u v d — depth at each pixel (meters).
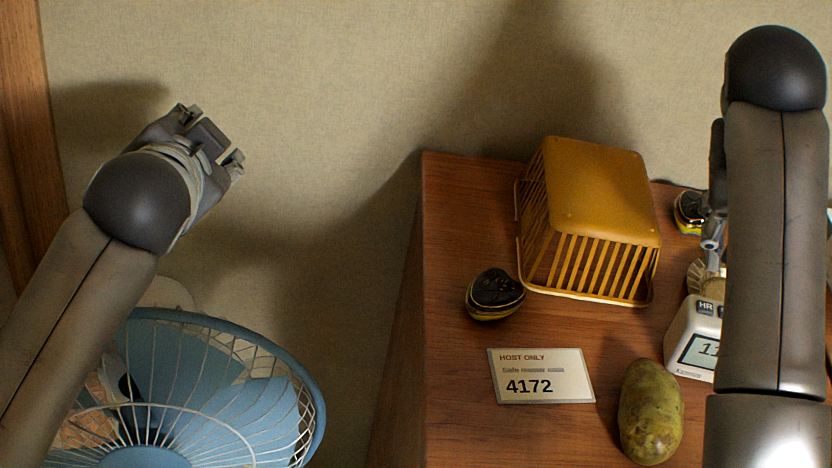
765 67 0.480
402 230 1.071
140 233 0.534
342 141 0.961
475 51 0.860
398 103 0.917
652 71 0.866
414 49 0.860
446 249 0.859
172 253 1.107
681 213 0.912
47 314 0.500
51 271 0.509
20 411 0.486
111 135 0.950
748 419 0.460
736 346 0.482
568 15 0.818
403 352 1.013
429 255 0.852
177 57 0.867
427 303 0.814
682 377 0.802
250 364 1.294
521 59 0.865
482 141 0.956
